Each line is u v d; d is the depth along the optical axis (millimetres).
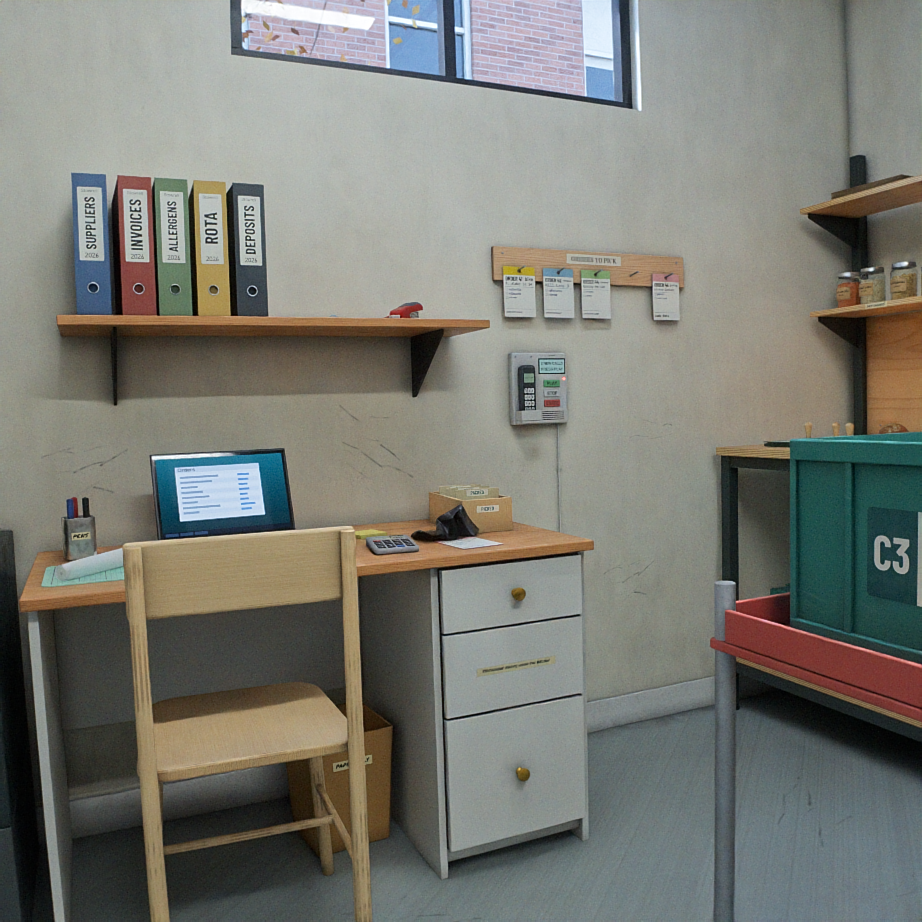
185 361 2150
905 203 2767
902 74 2839
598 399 2662
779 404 2973
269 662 2215
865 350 3015
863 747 2478
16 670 1840
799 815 2085
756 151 2886
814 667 760
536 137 2534
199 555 1399
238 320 1941
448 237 2431
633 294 2700
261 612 2201
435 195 2409
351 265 2318
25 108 1970
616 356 2683
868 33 2952
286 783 2291
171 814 2169
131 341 2095
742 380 2899
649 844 1980
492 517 2123
